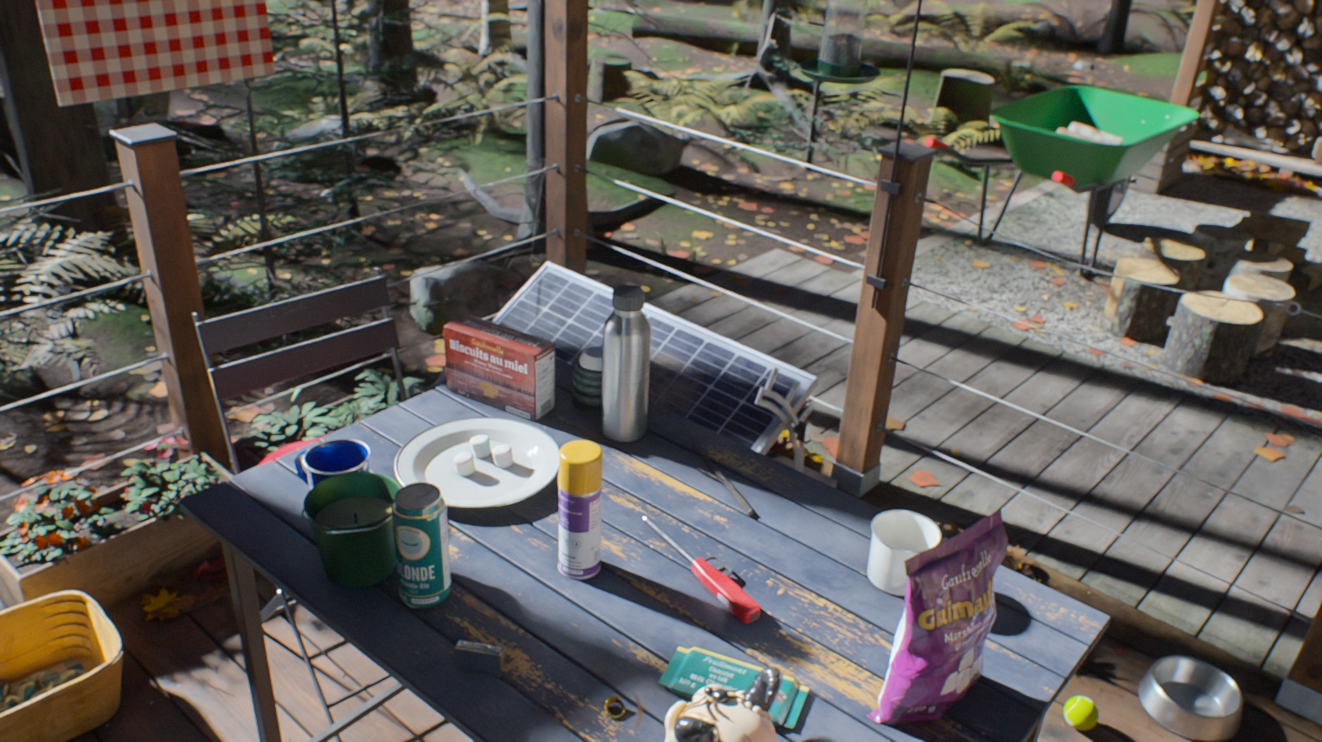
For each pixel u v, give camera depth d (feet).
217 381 6.448
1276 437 10.757
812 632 4.440
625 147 16.672
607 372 5.488
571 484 4.425
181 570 8.108
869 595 4.662
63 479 7.676
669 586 4.650
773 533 5.021
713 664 4.185
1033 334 12.632
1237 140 19.235
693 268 13.904
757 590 4.658
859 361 8.985
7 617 6.961
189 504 4.993
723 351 9.310
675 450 5.616
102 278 12.290
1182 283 13.097
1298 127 18.970
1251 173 18.514
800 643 4.377
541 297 10.416
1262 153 18.910
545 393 5.791
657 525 4.960
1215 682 7.494
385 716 6.997
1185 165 19.150
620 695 4.101
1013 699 4.174
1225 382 11.713
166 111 17.441
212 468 8.199
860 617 4.551
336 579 4.530
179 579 7.953
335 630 4.363
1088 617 4.610
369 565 4.489
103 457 9.459
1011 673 4.283
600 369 5.820
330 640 7.586
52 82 11.304
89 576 7.541
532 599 4.533
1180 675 7.611
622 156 16.689
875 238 8.474
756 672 4.159
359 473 4.670
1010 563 8.577
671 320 9.717
